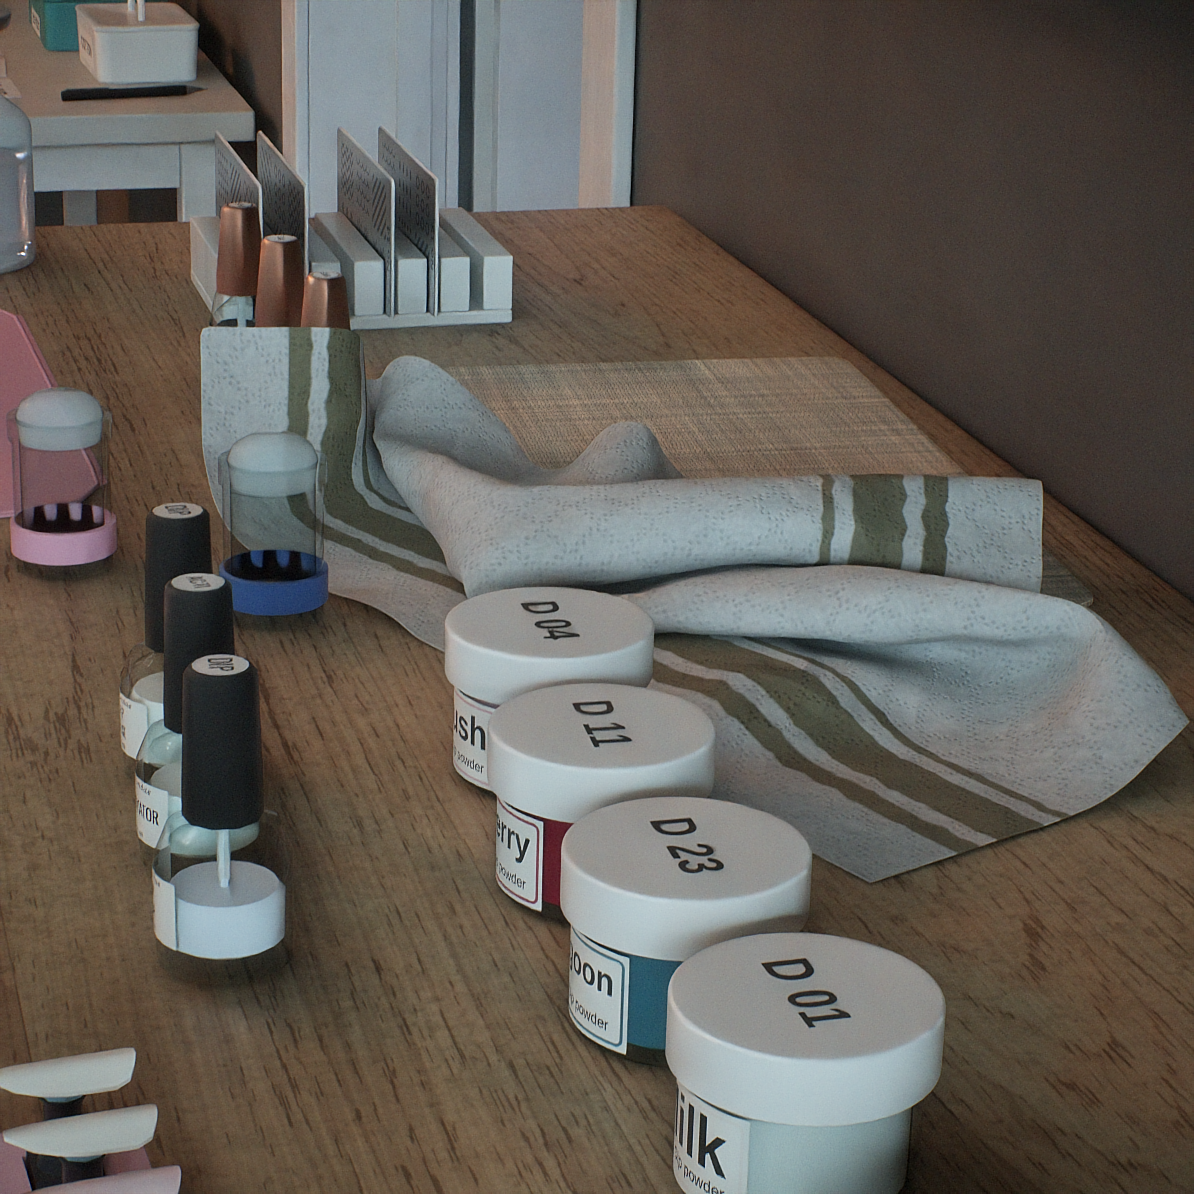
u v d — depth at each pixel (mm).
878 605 893
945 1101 670
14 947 729
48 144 2698
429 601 959
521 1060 682
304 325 1060
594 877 670
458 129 2620
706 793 750
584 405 1179
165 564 802
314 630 940
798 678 877
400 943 736
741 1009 613
